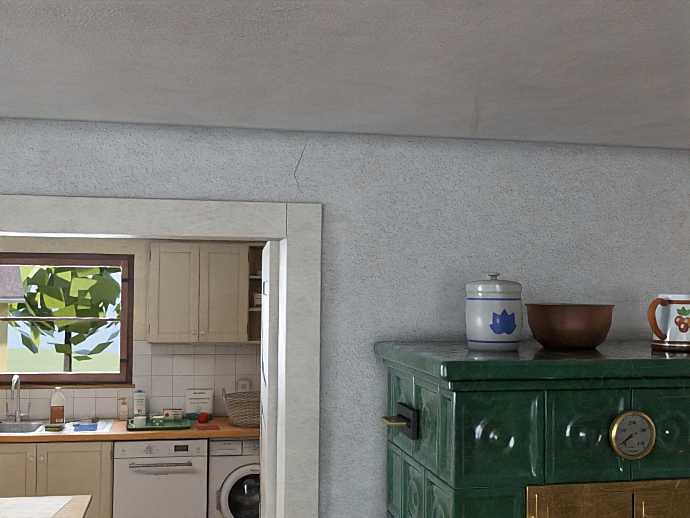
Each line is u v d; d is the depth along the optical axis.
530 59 1.489
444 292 2.271
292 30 1.335
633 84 1.662
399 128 2.153
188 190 2.144
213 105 1.898
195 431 5.308
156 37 1.378
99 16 1.272
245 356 5.972
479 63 1.520
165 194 2.133
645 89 1.702
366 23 1.296
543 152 2.341
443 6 1.213
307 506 2.167
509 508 1.696
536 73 1.586
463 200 2.290
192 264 5.600
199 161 2.152
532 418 1.710
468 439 1.683
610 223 2.375
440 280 2.270
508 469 1.698
